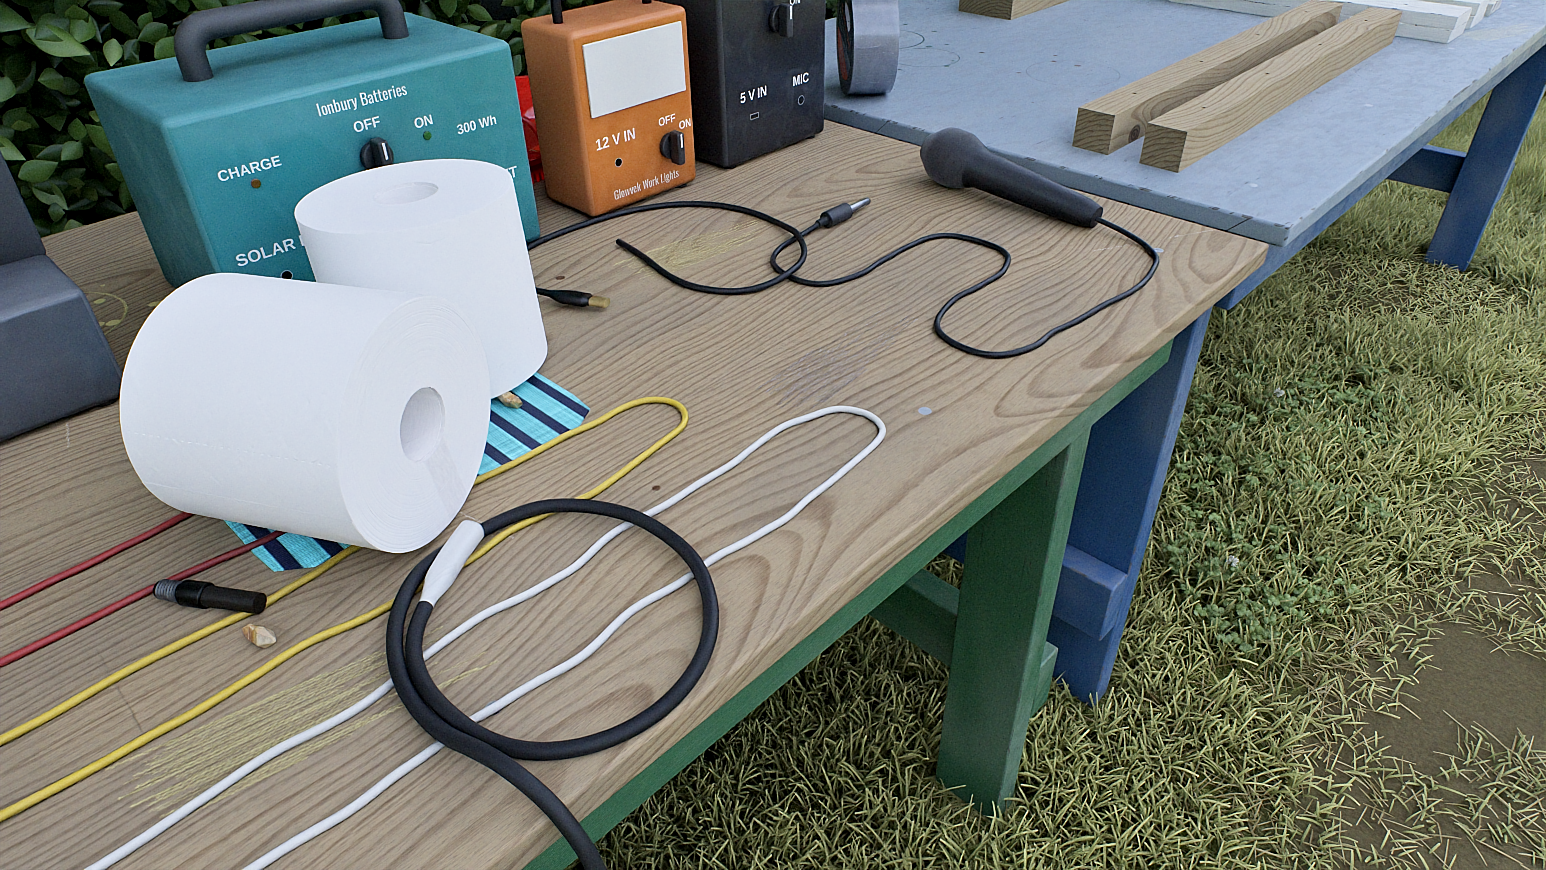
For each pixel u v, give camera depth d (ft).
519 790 1.244
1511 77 6.905
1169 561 4.908
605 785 1.277
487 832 1.197
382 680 1.394
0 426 1.854
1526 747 4.082
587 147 2.579
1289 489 5.240
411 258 1.740
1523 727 4.172
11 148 2.595
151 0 2.800
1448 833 3.781
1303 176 2.885
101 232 2.710
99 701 1.373
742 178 2.953
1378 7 4.163
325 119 2.064
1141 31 4.297
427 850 1.179
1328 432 5.676
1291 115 3.337
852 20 3.347
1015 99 3.537
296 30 3.193
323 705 1.360
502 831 1.197
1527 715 4.222
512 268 1.893
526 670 1.404
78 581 1.572
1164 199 2.803
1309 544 4.960
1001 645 3.355
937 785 3.994
